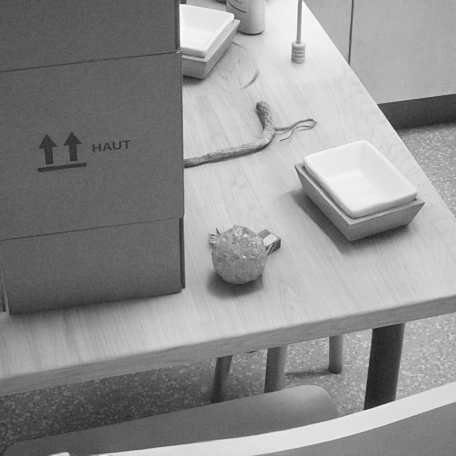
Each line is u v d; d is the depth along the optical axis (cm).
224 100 152.3
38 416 210.3
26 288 117.6
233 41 164.9
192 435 145.6
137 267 119.0
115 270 118.7
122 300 121.1
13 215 112.1
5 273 115.9
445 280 124.0
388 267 125.6
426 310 122.4
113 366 115.3
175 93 108.1
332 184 133.2
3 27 100.4
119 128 109.0
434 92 274.0
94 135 108.8
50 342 116.0
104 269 118.3
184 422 147.4
